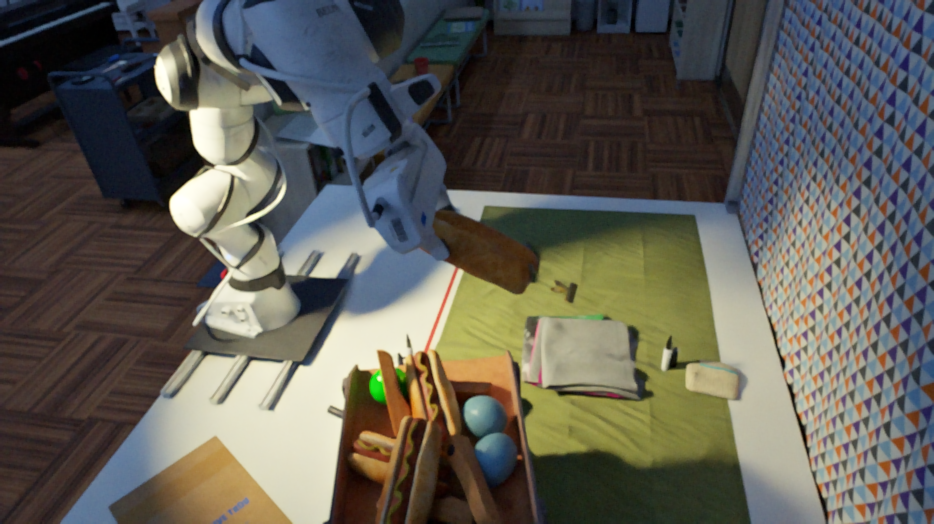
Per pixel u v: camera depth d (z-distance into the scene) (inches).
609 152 157.74
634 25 249.92
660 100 184.05
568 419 46.63
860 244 37.28
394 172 24.14
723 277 59.67
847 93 41.19
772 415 45.93
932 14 31.09
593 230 67.58
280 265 54.29
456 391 36.14
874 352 34.35
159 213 144.69
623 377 48.62
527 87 198.99
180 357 103.91
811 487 40.94
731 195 68.74
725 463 42.76
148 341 107.69
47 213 147.72
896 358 32.18
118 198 143.46
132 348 106.42
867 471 34.17
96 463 86.96
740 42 163.89
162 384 98.96
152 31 267.01
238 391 50.90
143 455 46.09
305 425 47.60
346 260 64.15
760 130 62.49
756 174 63.47
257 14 22.00
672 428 45.43
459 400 36.61
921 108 31.34
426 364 35.39
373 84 23.39
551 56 223.37
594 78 202.39
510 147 163.32
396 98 24.50
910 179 32.20
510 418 35.30
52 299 119.31
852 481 35.87
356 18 25.86
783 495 40.58
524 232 68.01
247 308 54.09
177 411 49.48
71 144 181.45
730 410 46.53
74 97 128.84
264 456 45.43
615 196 139.52
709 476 42.00
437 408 33.46
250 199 49.23
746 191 66.65
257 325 55.09
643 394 48.23
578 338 52.37
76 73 124.97
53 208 149.62
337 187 79.06
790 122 52.68
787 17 55.81
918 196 31.10
